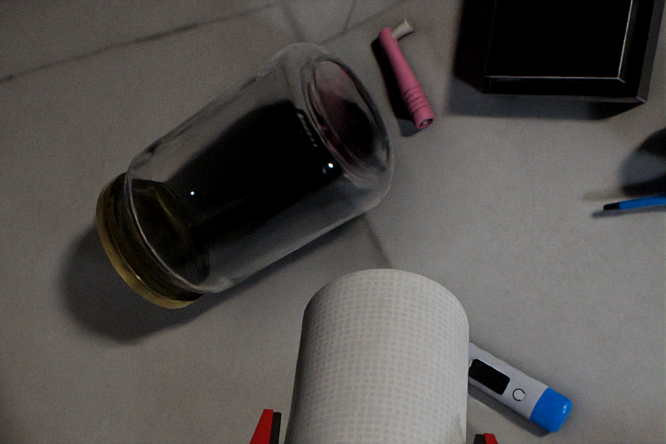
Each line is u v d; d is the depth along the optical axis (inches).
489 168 20.07
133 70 25.17
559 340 19.57
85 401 27.19
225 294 24.14
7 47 27.68
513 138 19.74
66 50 26.42
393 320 9.30
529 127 19.54
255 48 23.02
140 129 25.21
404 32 20.62
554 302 19.56
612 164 18.71
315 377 9.21
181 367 25.14
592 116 18.84
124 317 26.10
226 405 24.42
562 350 19.55
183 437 25.31
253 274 23.61
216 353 24.46
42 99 27.09
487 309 20.36
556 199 19.36
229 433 24.45
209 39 23.74
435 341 9.30
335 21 21.77
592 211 18.99
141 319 25.76
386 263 21.58
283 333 23.27
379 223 21.59
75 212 26.77
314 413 8.90
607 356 19.07
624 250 18.72
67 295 27.23
